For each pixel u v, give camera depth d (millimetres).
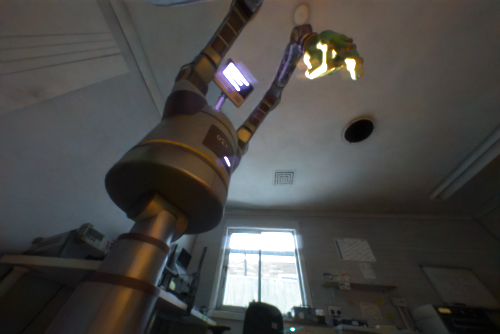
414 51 1398
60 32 895
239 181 2685
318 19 1323
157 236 386
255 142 2157
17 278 736
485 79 1480
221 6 1326
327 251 2536
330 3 1258
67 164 1026
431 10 1233
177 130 486
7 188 785
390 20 1288
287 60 815
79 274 750
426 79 1522
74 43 963
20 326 823
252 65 1579
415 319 1764
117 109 1382
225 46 783
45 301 917
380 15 1275
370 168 2261
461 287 2045
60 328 241
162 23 1433
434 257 2327
